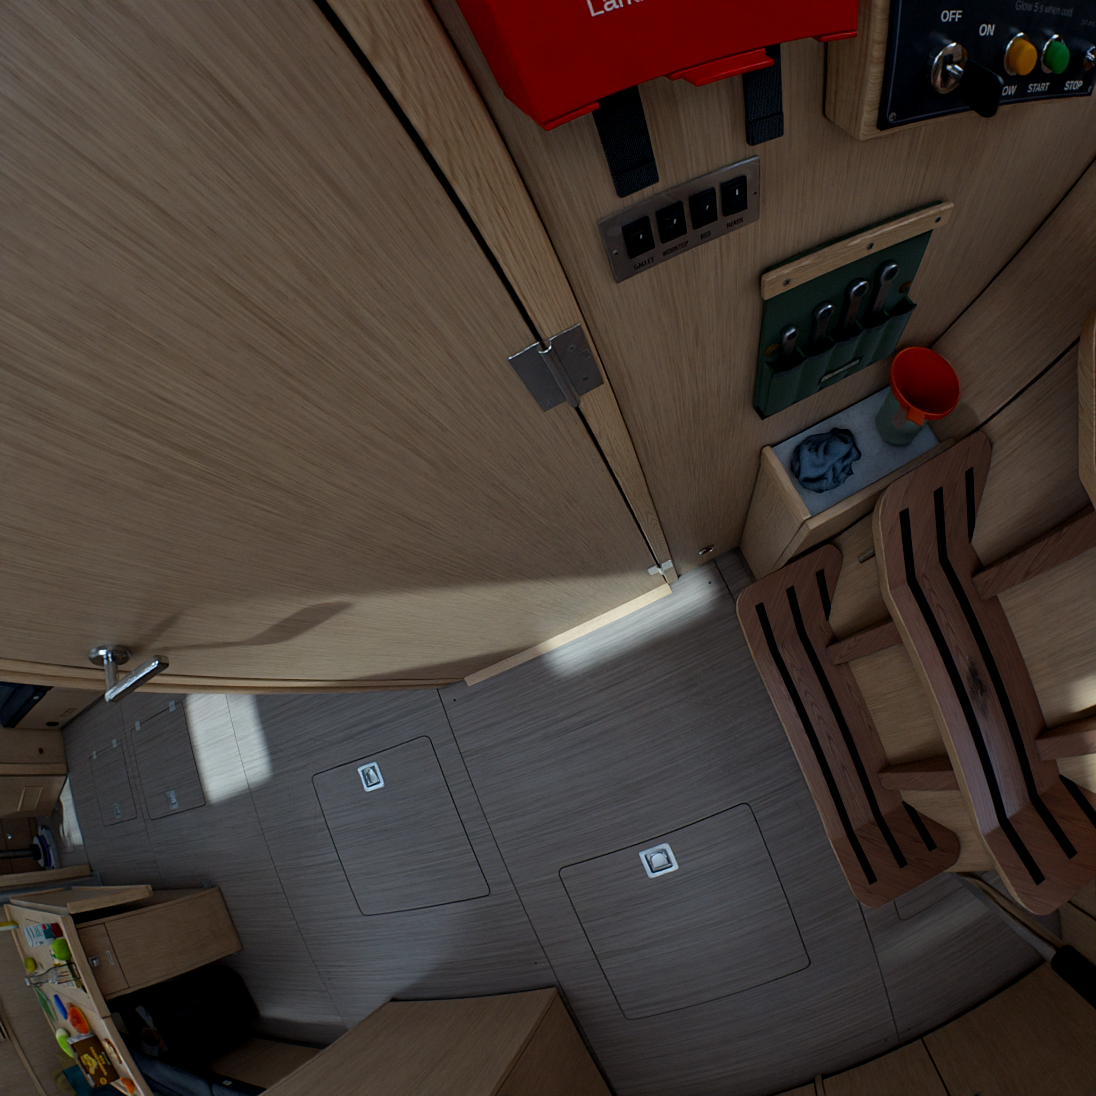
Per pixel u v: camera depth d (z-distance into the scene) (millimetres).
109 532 276
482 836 1243
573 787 1201
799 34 111
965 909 766
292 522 371
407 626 730
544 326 287
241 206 152
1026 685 473
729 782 1082
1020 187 261
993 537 511
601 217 233
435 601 675
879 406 606
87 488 233
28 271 117
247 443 275
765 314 352
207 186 136
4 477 187
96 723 1986
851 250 292
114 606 354
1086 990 170
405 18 108
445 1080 688
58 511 233
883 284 341
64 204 106
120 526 277
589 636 1279
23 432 175
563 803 1199
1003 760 462
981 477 504
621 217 234
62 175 97
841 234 293
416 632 776
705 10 102
